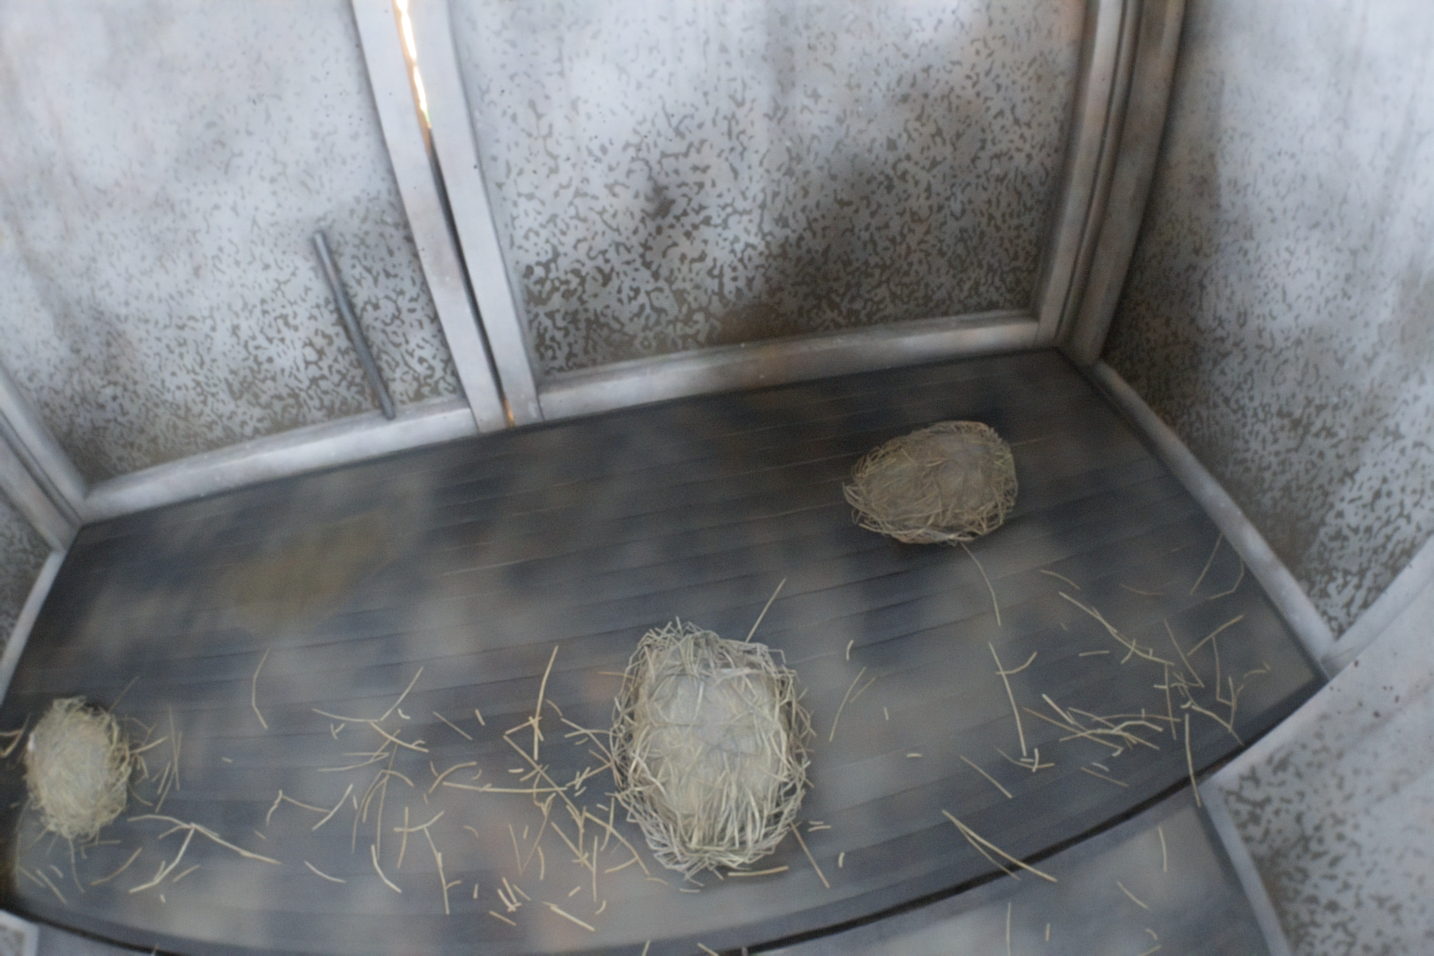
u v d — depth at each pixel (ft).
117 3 1.317
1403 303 1.299
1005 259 3.022
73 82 1.433
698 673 1.862
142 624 2.224
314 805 1.695
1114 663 1.892
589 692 2.008
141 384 2.463
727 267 2.817
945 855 1.530
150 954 1.236
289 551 2.523
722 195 2.570
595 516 2.577
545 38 1.982
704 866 1.583
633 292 2.815
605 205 2.507
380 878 1.537
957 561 2.290
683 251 2.723
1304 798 1.102
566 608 2.260
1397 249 1.267
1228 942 1.130
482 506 2.663
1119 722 1.738
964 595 2.178
